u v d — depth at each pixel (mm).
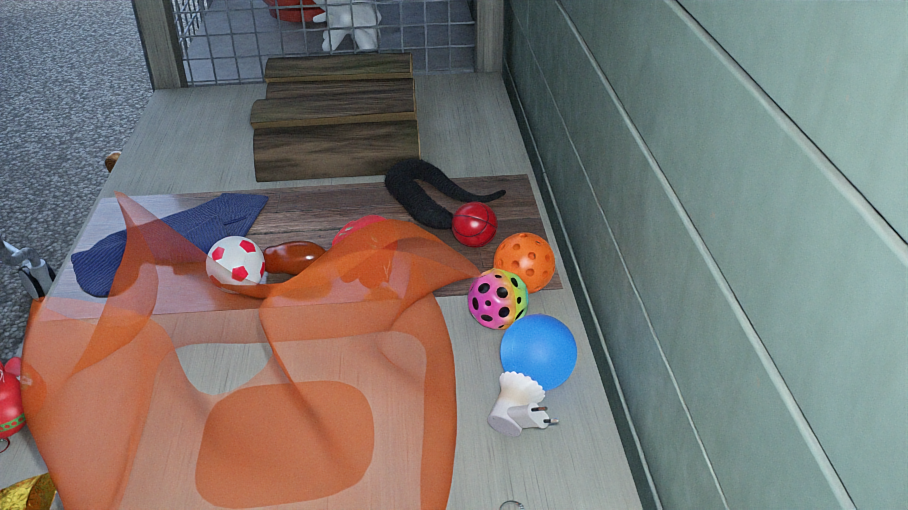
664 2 617
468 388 823
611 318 850
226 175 1188
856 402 378
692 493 623
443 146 1251
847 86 369
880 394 358
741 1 478
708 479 586
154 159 1232
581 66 908
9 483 726
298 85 1309
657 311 684
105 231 1068
